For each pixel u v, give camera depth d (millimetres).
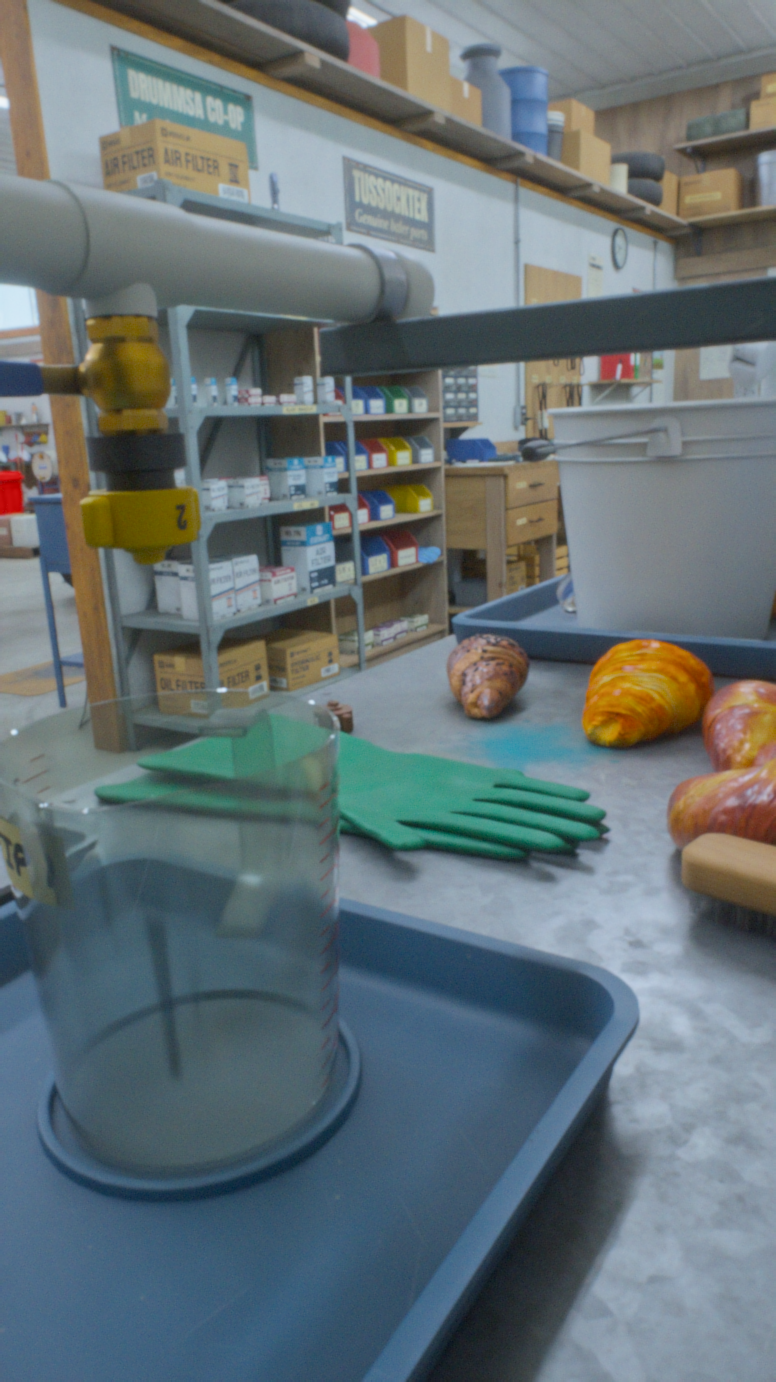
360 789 631
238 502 3458
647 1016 404
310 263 352
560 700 856
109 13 3268
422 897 513
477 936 408
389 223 4726
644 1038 390
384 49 4572
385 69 4592
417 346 385
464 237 5330
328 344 407
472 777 640
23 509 11325
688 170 7976
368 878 537
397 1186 315
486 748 740
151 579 3682
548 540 5386
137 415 300
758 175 7451
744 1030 393
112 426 301
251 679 3659
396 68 4563
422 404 4679
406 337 387
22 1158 336
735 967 437
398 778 654
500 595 4929
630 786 652
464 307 5408
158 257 292
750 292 318
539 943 463
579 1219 305
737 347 3666
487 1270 276
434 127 4836
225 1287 282
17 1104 363
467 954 404
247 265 325
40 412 12712
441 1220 301
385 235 4708
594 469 948
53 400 3362
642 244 7549
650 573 948
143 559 315
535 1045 382
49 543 4068
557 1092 355
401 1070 371
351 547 4384
